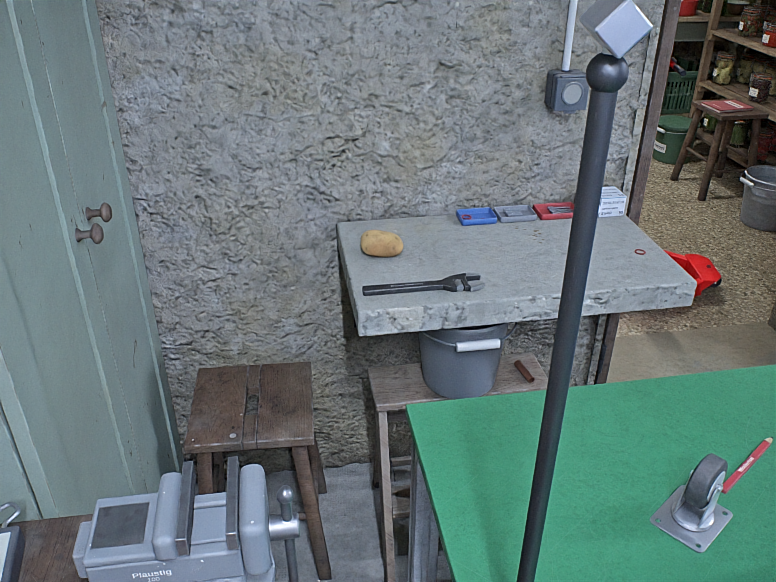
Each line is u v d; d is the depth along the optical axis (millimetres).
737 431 1131
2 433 789
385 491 1628
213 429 1555
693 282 1432
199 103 1494
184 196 1594
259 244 1681
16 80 868
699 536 948
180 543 632
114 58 1421
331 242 1706
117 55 1420
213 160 1560
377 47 1501
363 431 2036
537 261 1506
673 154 4192
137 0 1377
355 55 1498
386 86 1545
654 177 4047
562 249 1553
